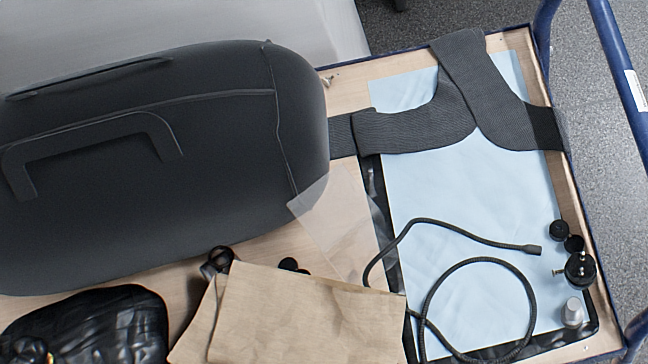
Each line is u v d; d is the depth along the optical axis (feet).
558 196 3.686
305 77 3.458
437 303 3.439
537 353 3.331
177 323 3.403
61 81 2.979
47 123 3.060
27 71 3.876
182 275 3.512
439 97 3.928
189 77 3.183
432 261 3.534
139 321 3.136
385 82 3.999
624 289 6.221
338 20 4.820
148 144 3.024
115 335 3.062
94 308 3.128
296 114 3.282
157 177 3.009
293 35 4.179
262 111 3.190
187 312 3.428
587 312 3.412
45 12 3.565
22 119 3.080
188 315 3.421
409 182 3.725
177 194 3.033
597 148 6.834
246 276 3.261
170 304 3.445
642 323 3.149
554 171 3.749
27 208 2.945
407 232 3.381
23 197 2.938
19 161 2.870
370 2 7.632
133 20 3.768
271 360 3.143
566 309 3.234
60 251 3.026
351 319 3.236
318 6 4.041
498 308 3.426
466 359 3.297
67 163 2.982
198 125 3.079
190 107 3.112
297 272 3.467
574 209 3.653
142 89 3.136
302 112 3.314
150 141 3.029
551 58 7.291
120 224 3.022
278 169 3.160
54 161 2.984
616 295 6.198
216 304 3.268
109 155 3.001
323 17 4.131
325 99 3.661
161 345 3.131
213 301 3.262
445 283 3.483
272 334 3.195
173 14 3.806
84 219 2.984
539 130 3.822
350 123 3.876
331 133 3.850
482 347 3.343
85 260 3.097
